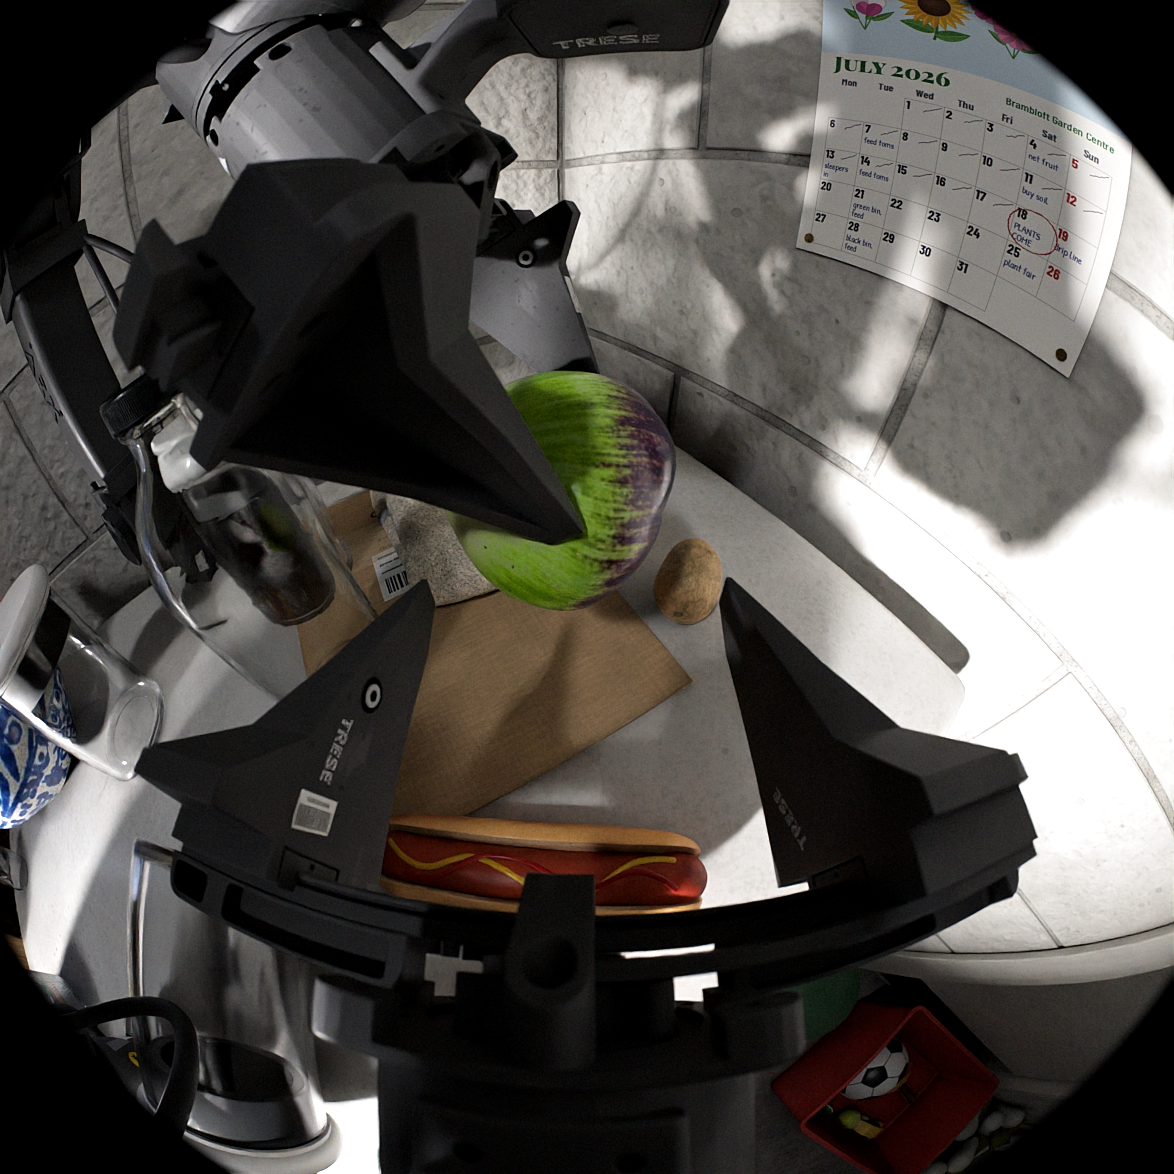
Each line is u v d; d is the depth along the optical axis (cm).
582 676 22.9
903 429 23.6
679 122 20.8
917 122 9.1
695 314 33.7
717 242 27.1
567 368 14.7
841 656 24.3
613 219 33.7
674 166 24.6
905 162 11.9
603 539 11.1
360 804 7.7
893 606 31.0
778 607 26.7
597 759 20.4
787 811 8.0
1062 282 8.9
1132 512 10.8
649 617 26.1
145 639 22.8
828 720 6.8
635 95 20.9
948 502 23.0
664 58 16.1
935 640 28.2
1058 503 15.6
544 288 12.7
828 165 15.8
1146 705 11.2
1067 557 16.0
